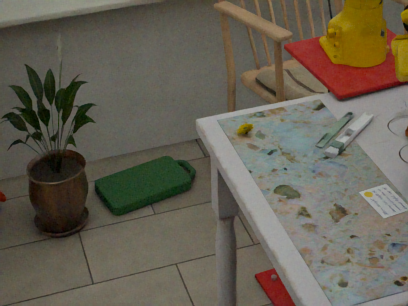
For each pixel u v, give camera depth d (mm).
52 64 3450
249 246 3133
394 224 1871
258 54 3717
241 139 2191
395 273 1735
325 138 2177
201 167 3585
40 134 3027
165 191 3389
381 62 2474
